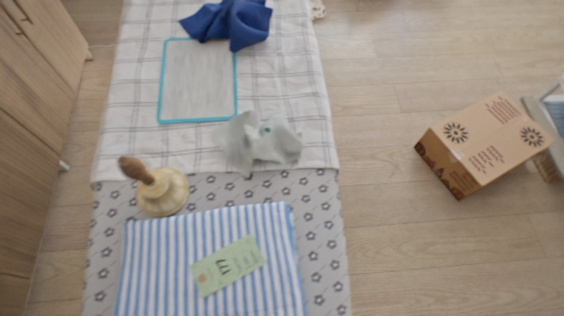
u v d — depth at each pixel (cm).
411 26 198.0
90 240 49.1
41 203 126.5
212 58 65.1
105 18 194.6
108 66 178.0
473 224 142.9
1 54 111.1
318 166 54.9
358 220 142.4
